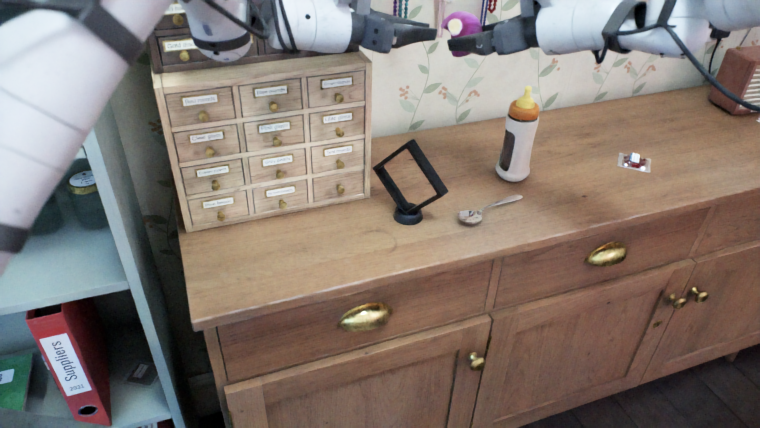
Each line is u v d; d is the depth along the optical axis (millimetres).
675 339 1448
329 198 1063
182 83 848
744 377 1764
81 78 399
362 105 974
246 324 913
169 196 1196
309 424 1109
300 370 1005
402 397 1170
